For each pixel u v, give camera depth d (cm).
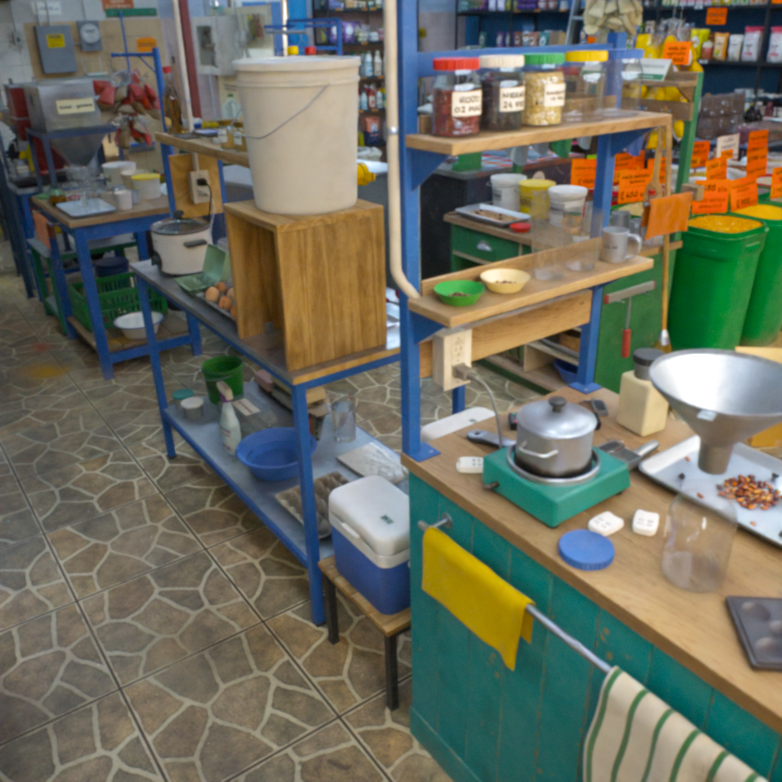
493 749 164.9
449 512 152.8
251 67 173.0
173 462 322.4
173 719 202.9
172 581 253.6
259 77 173.8
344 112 181.5
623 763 118.2
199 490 302.7
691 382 117.5
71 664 221.1
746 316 376.8
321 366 199.5
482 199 402.5
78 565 262.0
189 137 261.7
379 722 200.8
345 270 195.6
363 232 194.7
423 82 917.2
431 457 159.0
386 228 399.4
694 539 132.4
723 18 517.7
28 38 674.0
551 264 161.9
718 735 109.2
